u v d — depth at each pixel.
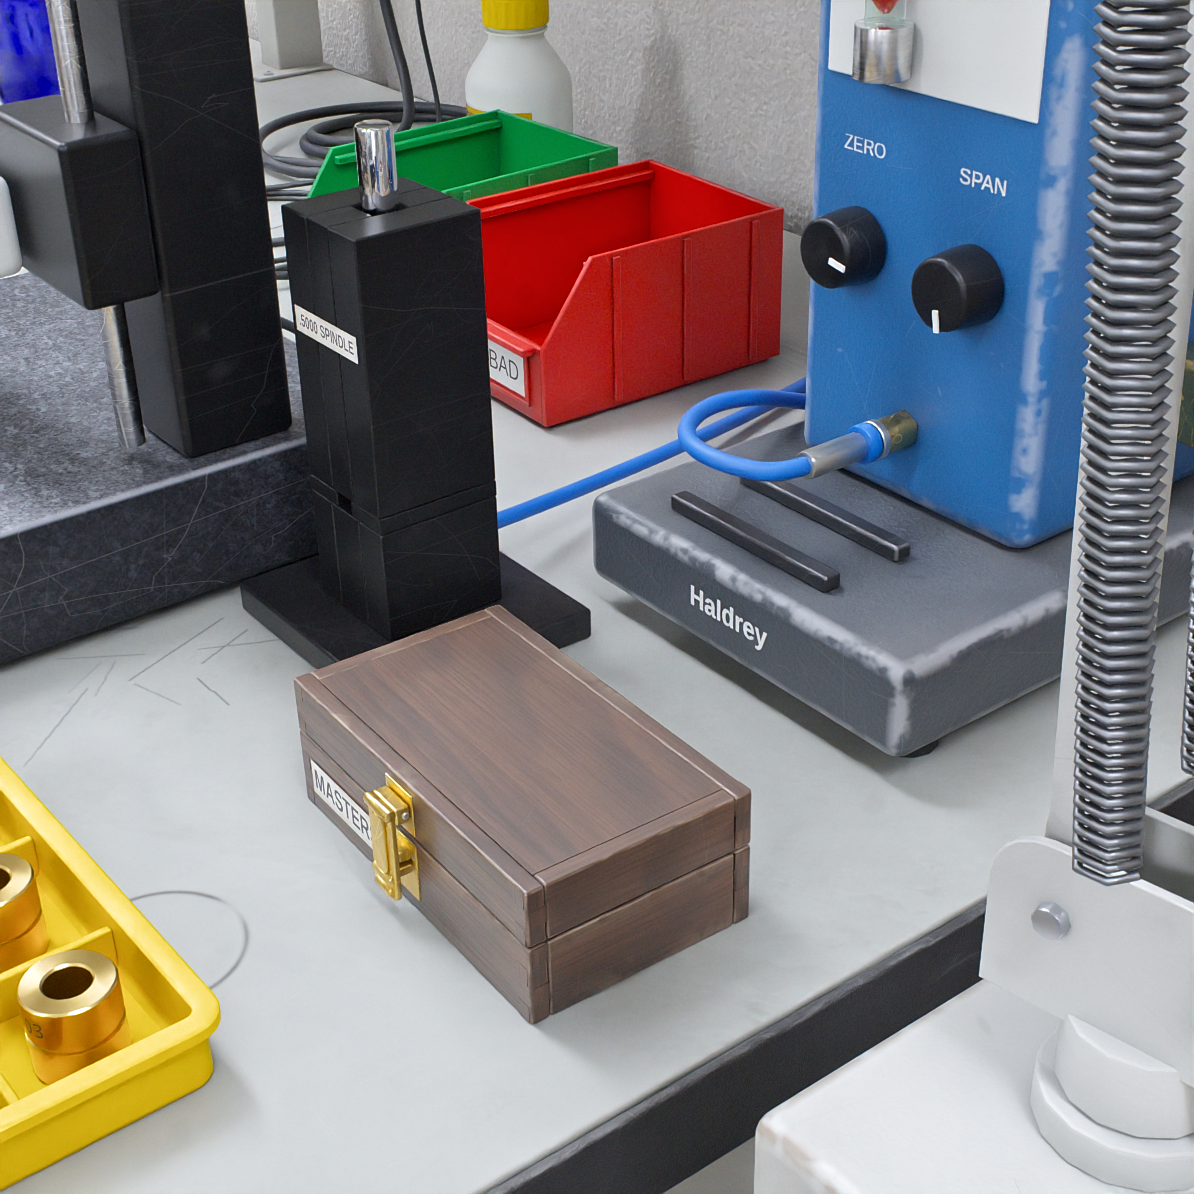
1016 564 0.611
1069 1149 0.292
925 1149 0.297
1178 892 0.288
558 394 0.812
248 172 0.639
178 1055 0.461
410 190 0.611
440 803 0.501
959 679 0.572
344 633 0.646
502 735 0.530
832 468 0.613
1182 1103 0.283
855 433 0.621
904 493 0.648
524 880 0.471
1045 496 0.606
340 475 0.630
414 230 0.580
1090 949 0.283
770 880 0.540
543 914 0.473
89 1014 0.457
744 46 1.083
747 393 0.679
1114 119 0.214
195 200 0.631
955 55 0.563
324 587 0.671
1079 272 0.571
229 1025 0.492
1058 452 0.601
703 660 0.648
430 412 0.612
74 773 0.596
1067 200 0.555
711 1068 0.476
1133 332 0.225
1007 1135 0.300
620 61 1.182
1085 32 0.530
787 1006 0.494
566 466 0.788
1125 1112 0.286
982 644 0.574
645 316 0.824
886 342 0.629
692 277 0.831
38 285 0.838
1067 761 0.278
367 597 0.644
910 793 0.576
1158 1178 0.287
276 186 1.118
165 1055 0.452
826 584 0.595
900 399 0.633
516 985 0.489
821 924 0.522
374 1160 0.449
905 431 0.627
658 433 0.815
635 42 1.164
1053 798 0.283
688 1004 0.495
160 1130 0.460
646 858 0.488
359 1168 0.447
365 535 0.629
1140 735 0.250
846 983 0.503
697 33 1.113
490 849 0.483
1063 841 0.285
